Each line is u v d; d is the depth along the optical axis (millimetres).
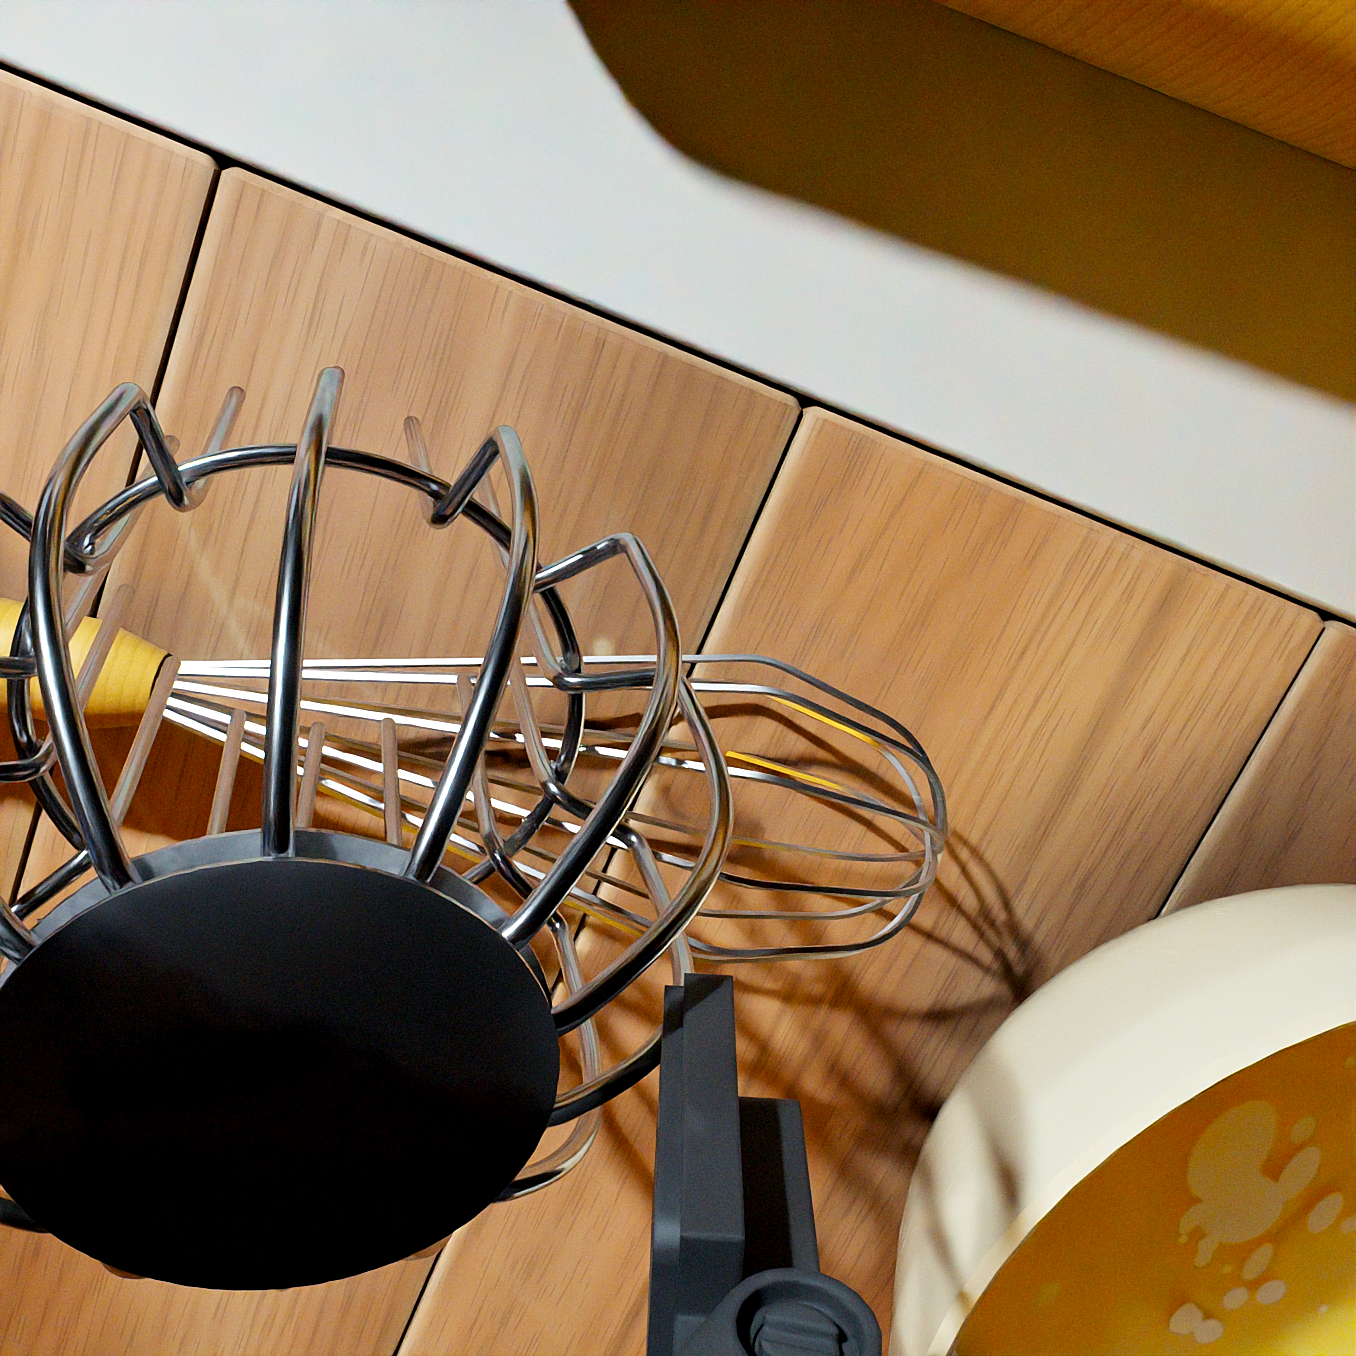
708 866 133
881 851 301
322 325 249
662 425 262
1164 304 264
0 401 248
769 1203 115
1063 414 270
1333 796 308
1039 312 262
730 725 286
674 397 261
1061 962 316
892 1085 324
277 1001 107
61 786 276
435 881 110
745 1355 93
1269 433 276
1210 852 310
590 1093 125
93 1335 326
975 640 285
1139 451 274
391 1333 335
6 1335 323
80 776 101
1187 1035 220
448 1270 330
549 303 253
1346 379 273
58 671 104
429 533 265
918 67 244
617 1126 320
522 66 237
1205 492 279
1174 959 247
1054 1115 228
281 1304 328
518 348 254
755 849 297
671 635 135
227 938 103
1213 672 294
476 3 233
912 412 266
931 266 257
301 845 106
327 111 237
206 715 243
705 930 303
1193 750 300
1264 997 219
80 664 239
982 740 294
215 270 244
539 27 236
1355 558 287
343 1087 112
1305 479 280
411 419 201
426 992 109
